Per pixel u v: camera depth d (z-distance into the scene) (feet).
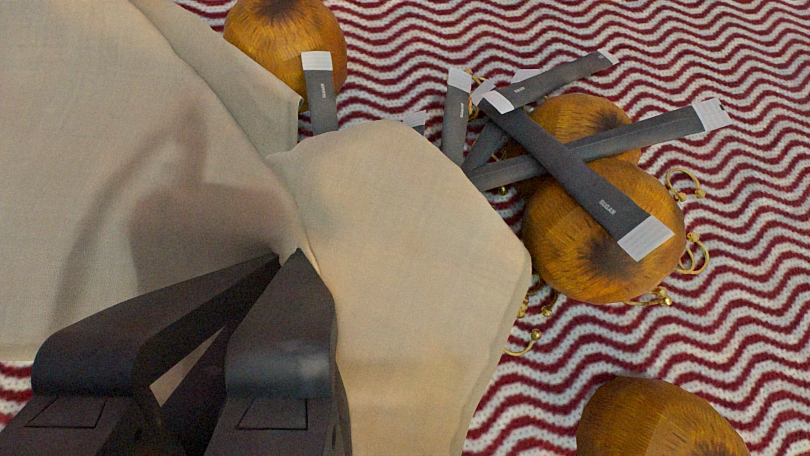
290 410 0.221
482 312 0.458
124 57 0.516
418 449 0.467
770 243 0.616
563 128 0.503
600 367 0.526
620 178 0.428
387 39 0.647
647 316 0.555
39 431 0.214
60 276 0.428
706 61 0.716
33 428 0.215
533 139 0.481
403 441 0.467
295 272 0.367
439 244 0.465
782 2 0.789
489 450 0.480
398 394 0.473
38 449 0.205
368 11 0.659
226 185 0.445
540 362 0.519
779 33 0.761
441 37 0.661
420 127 0.576
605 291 0.440
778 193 0.646
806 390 0.550
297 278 0.348
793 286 0.597
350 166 0.477
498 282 0.457
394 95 0.616
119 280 0.448
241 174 0.458
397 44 0.646
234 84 0.524
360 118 0.596
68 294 0.428
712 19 0.751
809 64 0.745
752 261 0.602
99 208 0.437
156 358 0.248
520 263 0.460
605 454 0.444
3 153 0.470
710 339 0.556
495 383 0.504
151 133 0.482
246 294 0.364
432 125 0.608
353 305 0.489
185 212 0.435
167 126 0.486
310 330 0.242
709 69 0.711
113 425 0.216
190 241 0.445
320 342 0.232
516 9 0.700
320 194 0.489
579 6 0.720
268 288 0.325
